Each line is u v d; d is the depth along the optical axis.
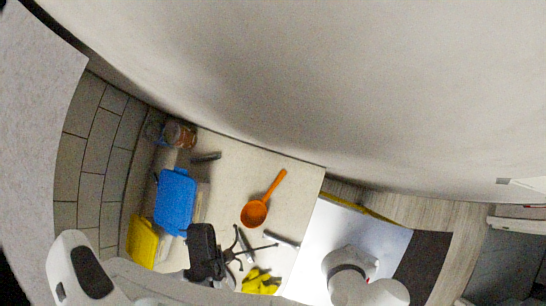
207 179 0.575
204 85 0.146
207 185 0.546
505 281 0.880
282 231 0.525
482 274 1.020
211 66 0.105
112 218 0.412
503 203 0.296
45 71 0.063
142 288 0.089
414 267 1.183
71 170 0.257
